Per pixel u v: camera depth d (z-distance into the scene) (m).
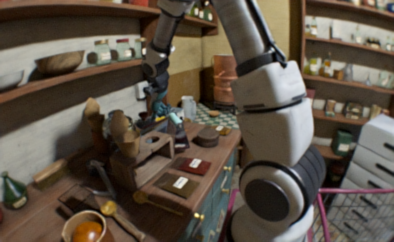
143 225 0.412
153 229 0.403
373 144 0.801
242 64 0.238
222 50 1.642
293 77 0.226
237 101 0.262
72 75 0.505
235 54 0.253
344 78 1.141
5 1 0.242
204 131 0.810
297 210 0.205
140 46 0.984
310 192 0.203
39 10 0.382
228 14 0.236
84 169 0.621
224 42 1.606
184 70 1.491
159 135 0.659
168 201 0.496
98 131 0.699
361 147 0.887
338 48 1.168
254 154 0.252
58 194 0.479
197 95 1.779
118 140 0.539
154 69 0.541
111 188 0.493
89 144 0.774
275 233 0.239
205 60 1.750
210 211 0.750
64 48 0.586
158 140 0.679
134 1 0.734
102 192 0.503
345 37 1.105
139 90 0.995
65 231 0.248
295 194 0.204
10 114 0.427
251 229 0.259
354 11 0.966
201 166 0.625
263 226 0.255
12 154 0.439
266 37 0.222
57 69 0.451
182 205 0.482
